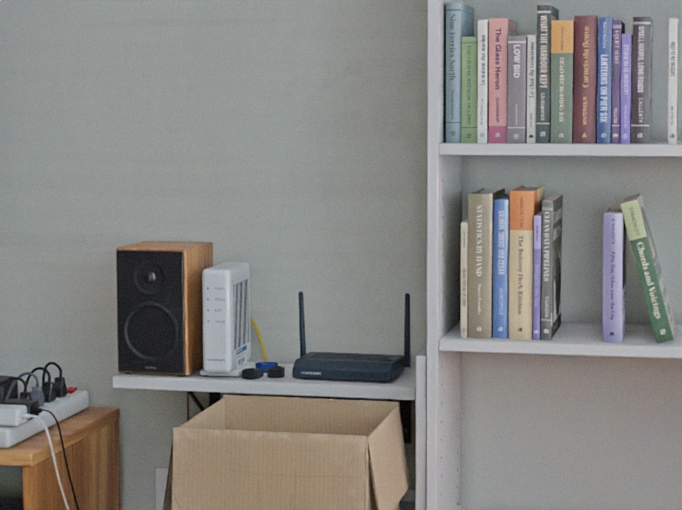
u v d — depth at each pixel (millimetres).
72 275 3139
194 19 3031
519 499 2937
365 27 2958
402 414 3010
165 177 3075
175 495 2535
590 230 2860
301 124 3004
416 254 2979
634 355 2597
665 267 2836
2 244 3166
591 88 2605
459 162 2864
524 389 2915
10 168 3146
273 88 3009
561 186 2864
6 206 3156
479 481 2951
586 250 2865
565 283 2879
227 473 2519
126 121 3082
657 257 2767
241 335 2923
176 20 3039
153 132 3072
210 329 2856
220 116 3038
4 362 3191
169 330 2875
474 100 2651
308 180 3012
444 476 2767
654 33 2800
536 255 2647
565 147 2588
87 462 2910
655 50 2803
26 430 2766
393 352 3007
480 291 2671
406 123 2959
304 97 2998
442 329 2713
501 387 2924
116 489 3058
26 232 3152
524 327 2665
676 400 2855
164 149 3070
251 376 2854
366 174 2985
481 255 2665
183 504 2532
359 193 2992
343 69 2975
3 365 3192
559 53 2605
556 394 2903
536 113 2626
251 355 3071
